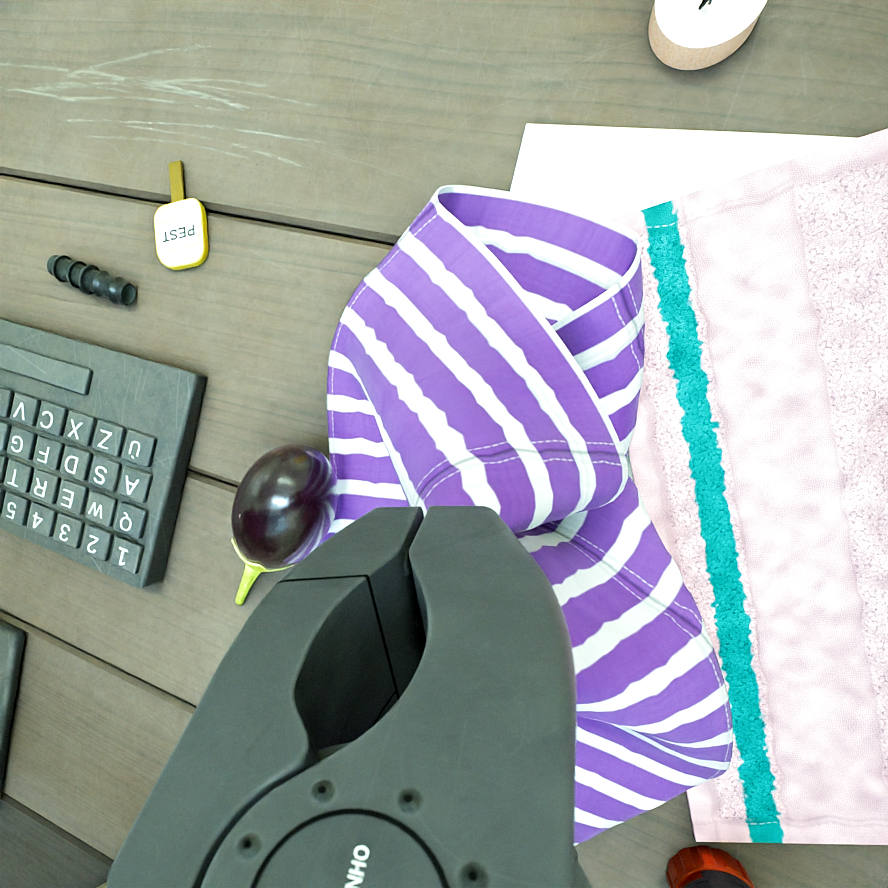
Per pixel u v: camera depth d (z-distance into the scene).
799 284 0.234
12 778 0.443
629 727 0.215
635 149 0.250
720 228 0.240
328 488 0.280
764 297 0.238
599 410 0.208
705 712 0.216
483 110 0.270
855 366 0.231
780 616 0.252
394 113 0.284
